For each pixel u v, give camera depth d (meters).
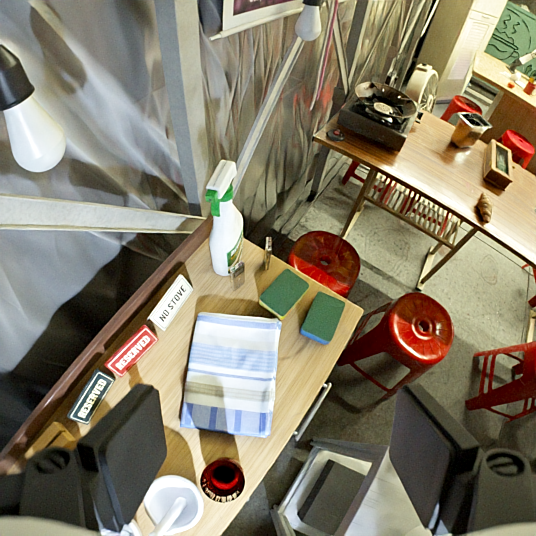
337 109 1.365
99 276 1.064
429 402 0.076
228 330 0.591
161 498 0.413
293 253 1.185
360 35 1.031
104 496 0.056
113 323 0.542
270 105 0.739
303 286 0.633
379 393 1.344
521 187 1.133
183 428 0.499
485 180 1.118
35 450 0.411
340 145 1.127
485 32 2.168
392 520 0.461
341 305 0.616
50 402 0.455
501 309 1.616
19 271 0.718
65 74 0.557
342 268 1.167
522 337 1.520
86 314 1.093
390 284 1.665
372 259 1.745
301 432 0.597
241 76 1.154
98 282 1.075
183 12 0.371
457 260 1.788
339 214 1.905
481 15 1.952
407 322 1.063
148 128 0.884
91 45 0.566
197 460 0.470
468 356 1.453
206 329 0.588
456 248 1.326
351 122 1.142
